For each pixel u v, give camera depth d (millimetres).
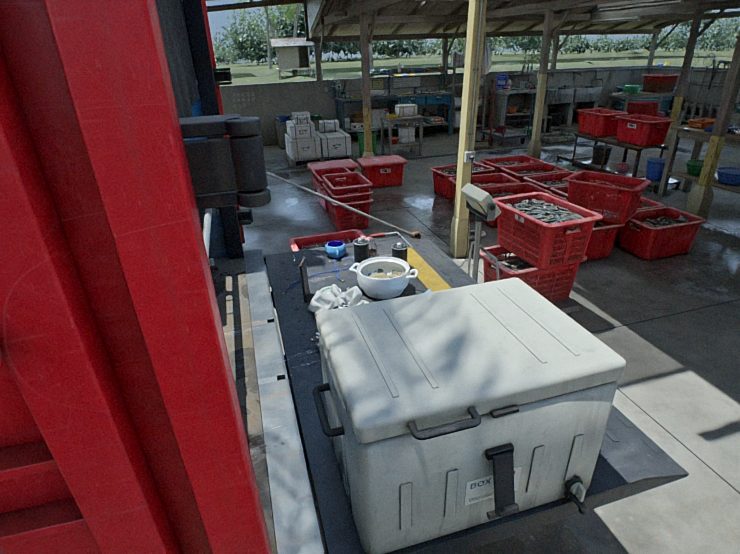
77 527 462
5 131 296
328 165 6131
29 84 322
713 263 3850
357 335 1042
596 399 947
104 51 290
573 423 961
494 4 8448
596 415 972
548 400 915
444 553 1014
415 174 6897
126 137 315
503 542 1747
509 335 1020
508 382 878
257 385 1494
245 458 471
